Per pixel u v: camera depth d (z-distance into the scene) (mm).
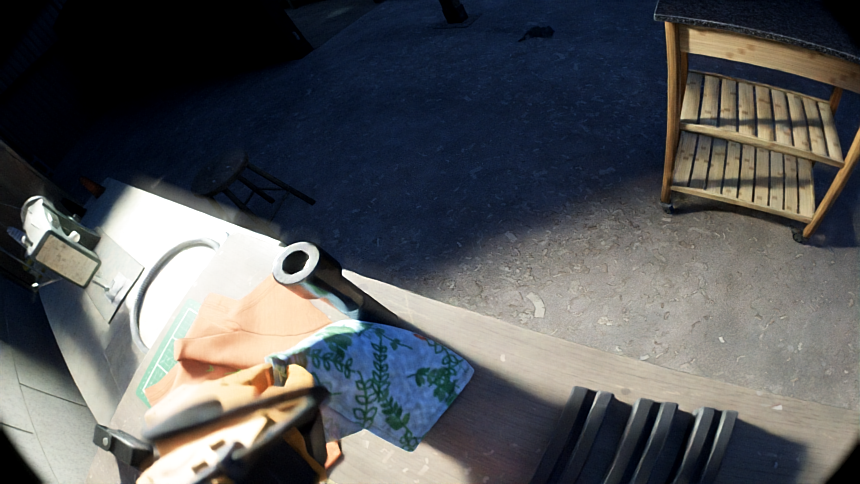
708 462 197
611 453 250
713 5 630
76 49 4871
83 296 845
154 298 713
